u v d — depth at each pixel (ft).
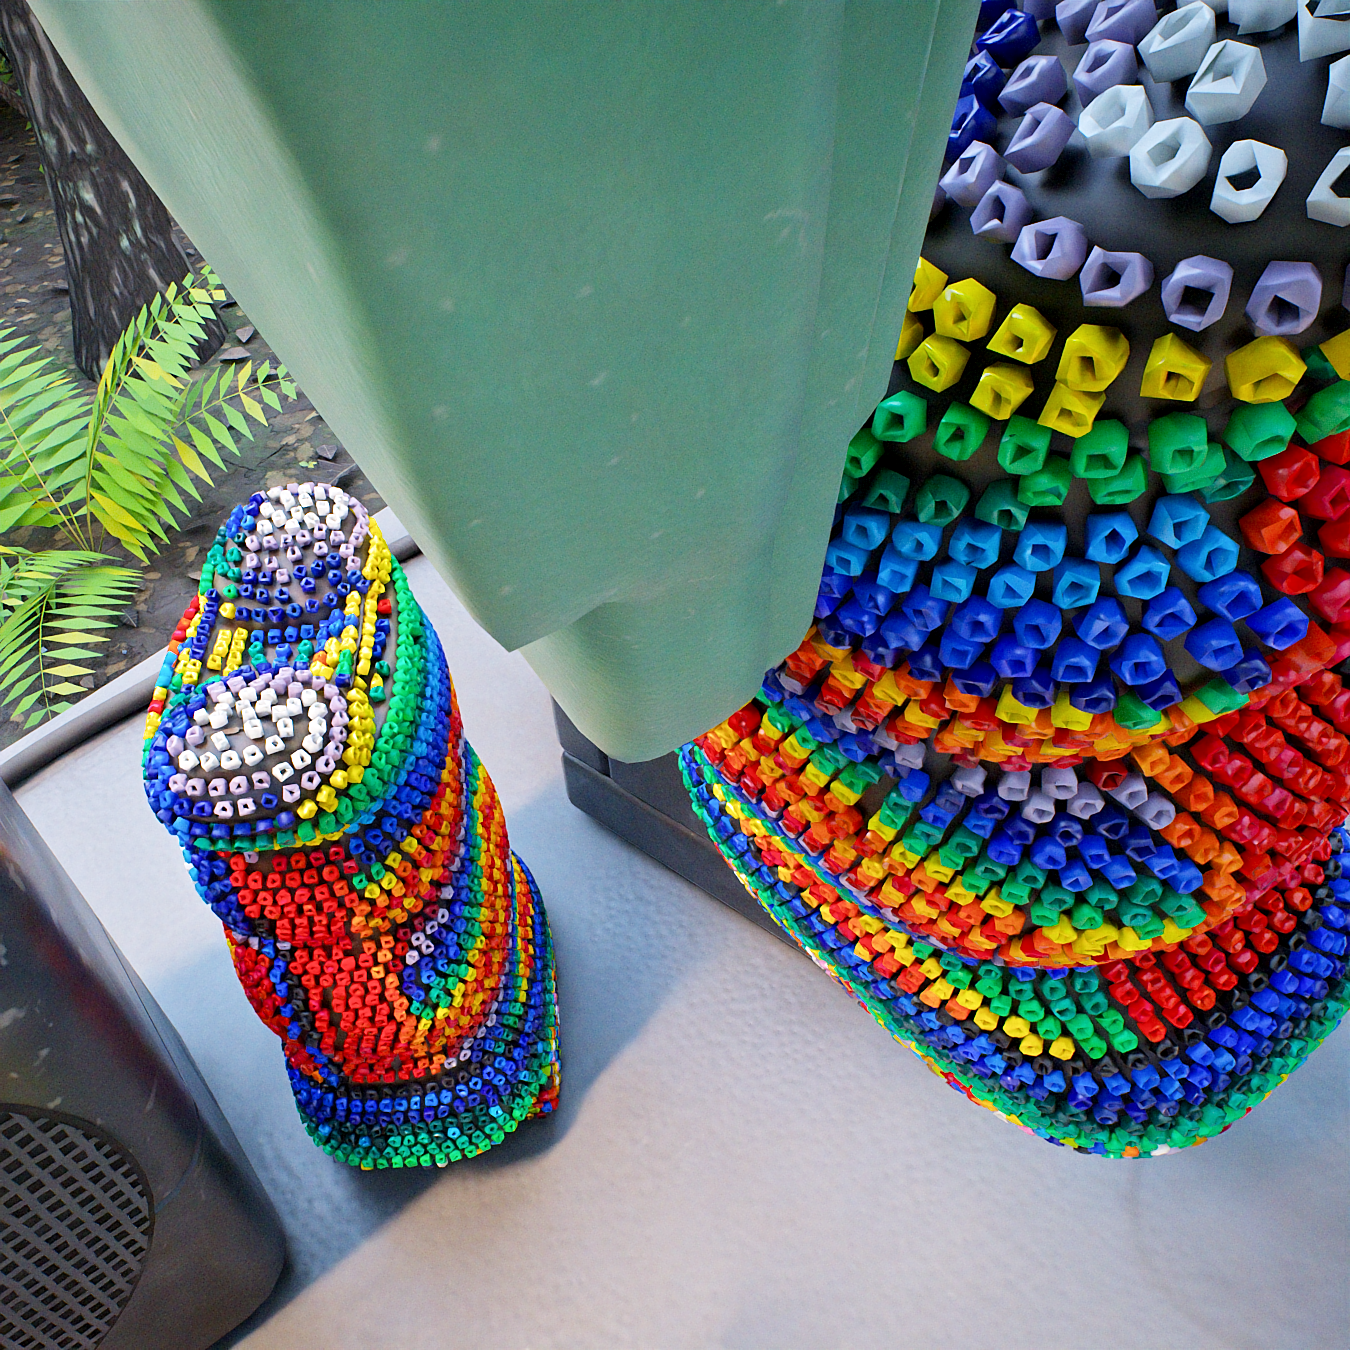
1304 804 0.241
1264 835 0.240
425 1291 0.638
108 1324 0.546
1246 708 0.224
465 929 0.566
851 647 0.209
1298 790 0.239
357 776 0.452
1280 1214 0.606
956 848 0.254
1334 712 0.234
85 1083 0.453
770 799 0.310
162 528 5.770
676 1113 0.691
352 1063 0.594
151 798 0.448
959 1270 0.608
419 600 1.087
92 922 0.597
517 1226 0.656
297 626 0.528
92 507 5.449
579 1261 0.638
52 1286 0.502
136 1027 0.501
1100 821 0.234
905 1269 0.612
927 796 0.255
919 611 0.183
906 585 0.177
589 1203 0.660
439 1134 0.622
